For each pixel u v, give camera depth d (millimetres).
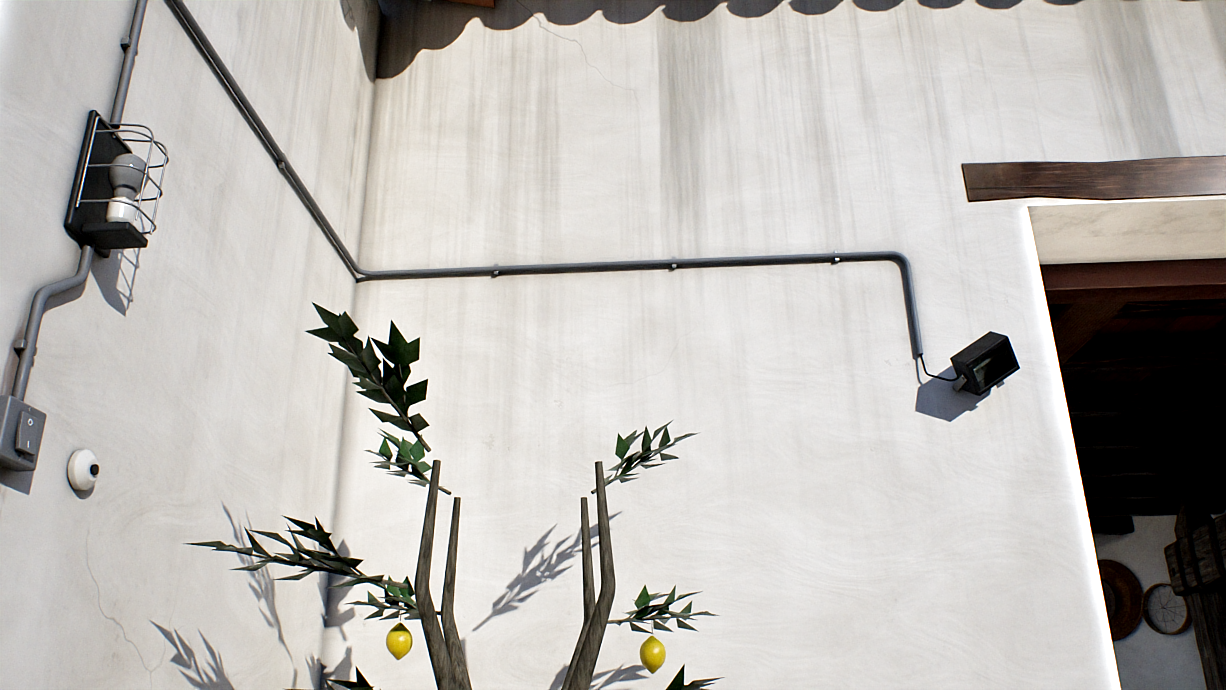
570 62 2990
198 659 1735
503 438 2549
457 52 3031
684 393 2565
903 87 2882
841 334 2600
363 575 1567
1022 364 2535
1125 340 5102
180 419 1704
